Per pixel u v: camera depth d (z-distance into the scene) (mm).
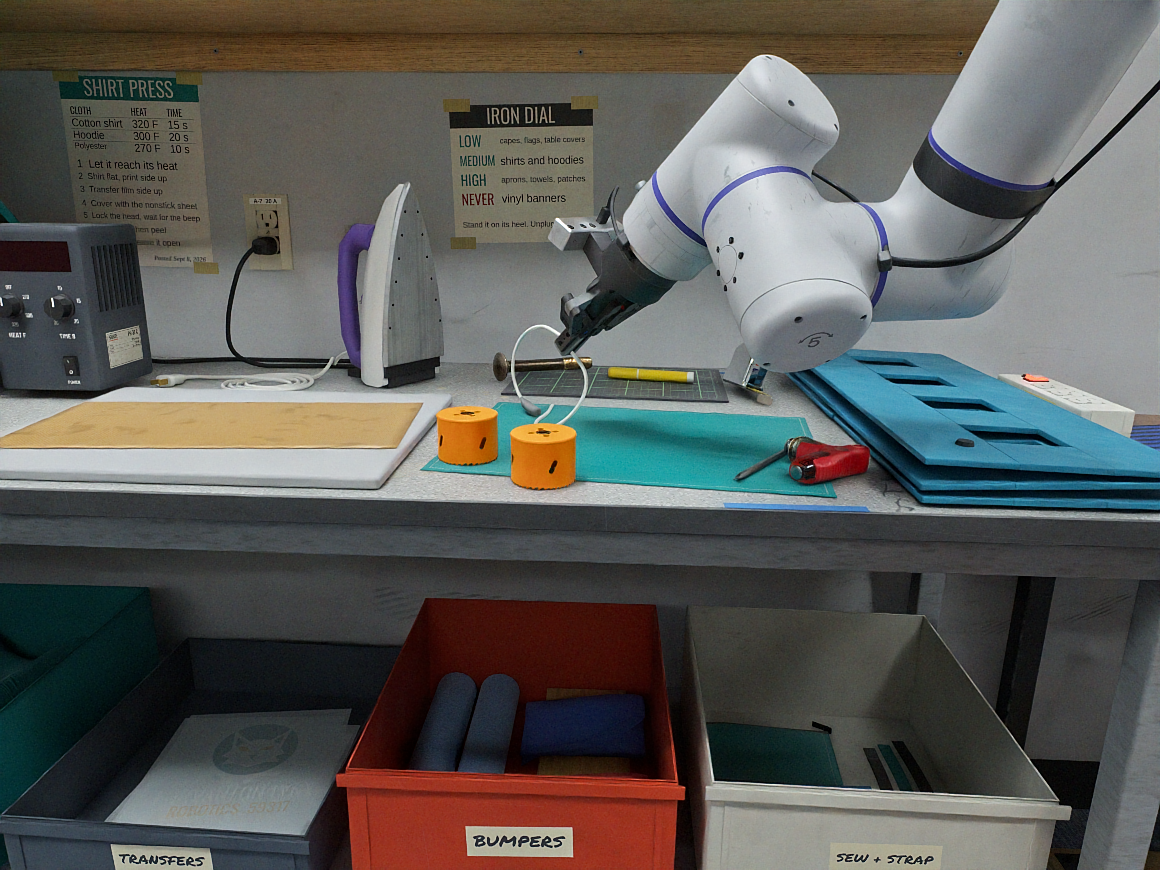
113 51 1204
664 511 689
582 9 1028
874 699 1313
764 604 1414
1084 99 560
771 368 662
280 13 1069
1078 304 1254
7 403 1015
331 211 1272
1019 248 1236
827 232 636
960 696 1123
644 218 757
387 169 1251
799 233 628
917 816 885
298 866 940
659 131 1217
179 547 774
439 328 1175
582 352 1312
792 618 1284
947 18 1052
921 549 737
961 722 1118
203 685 1376
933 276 667
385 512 702
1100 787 817
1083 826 1447
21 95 1249
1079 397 954
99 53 1206
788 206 641
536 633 1314
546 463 717
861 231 646
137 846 949
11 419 940
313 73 1220
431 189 1256
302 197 1269
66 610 1346
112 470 728
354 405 970
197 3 1021
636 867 923
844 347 656
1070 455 709
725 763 1205
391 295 1086
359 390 1111
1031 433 800
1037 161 594
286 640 1480
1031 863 889
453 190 1253
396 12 1056
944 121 621
